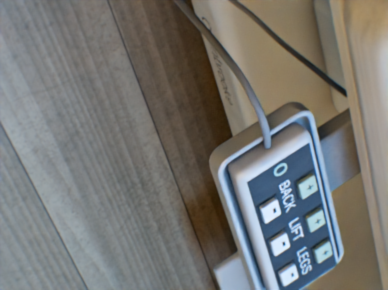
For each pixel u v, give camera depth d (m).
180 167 1.612
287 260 0.859
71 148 1.481
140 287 1.720
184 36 1.472
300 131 0.788
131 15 1.405
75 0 1.346
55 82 1.402
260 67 1.394
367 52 0.686
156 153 1.570
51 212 1.529
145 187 1.598
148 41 1.444
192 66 1.510
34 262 1.567
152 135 1.546
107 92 1.457
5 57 1.341
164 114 1.534
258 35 1.360
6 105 1.383
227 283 1.586
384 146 0.747
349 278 1.777
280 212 0.812
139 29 1.425
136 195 1.598
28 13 1.322
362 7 0.678
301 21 1.385
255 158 0.781
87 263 1.626
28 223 1.518
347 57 0.753
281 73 1.421
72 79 1.414
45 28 1.347
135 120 1.512
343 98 1.449
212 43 0.773
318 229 0.856
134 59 1.449
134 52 1.442
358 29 0.685
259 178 0.783
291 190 0.810
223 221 1.734
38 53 1.363
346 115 0.857
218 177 0.780
